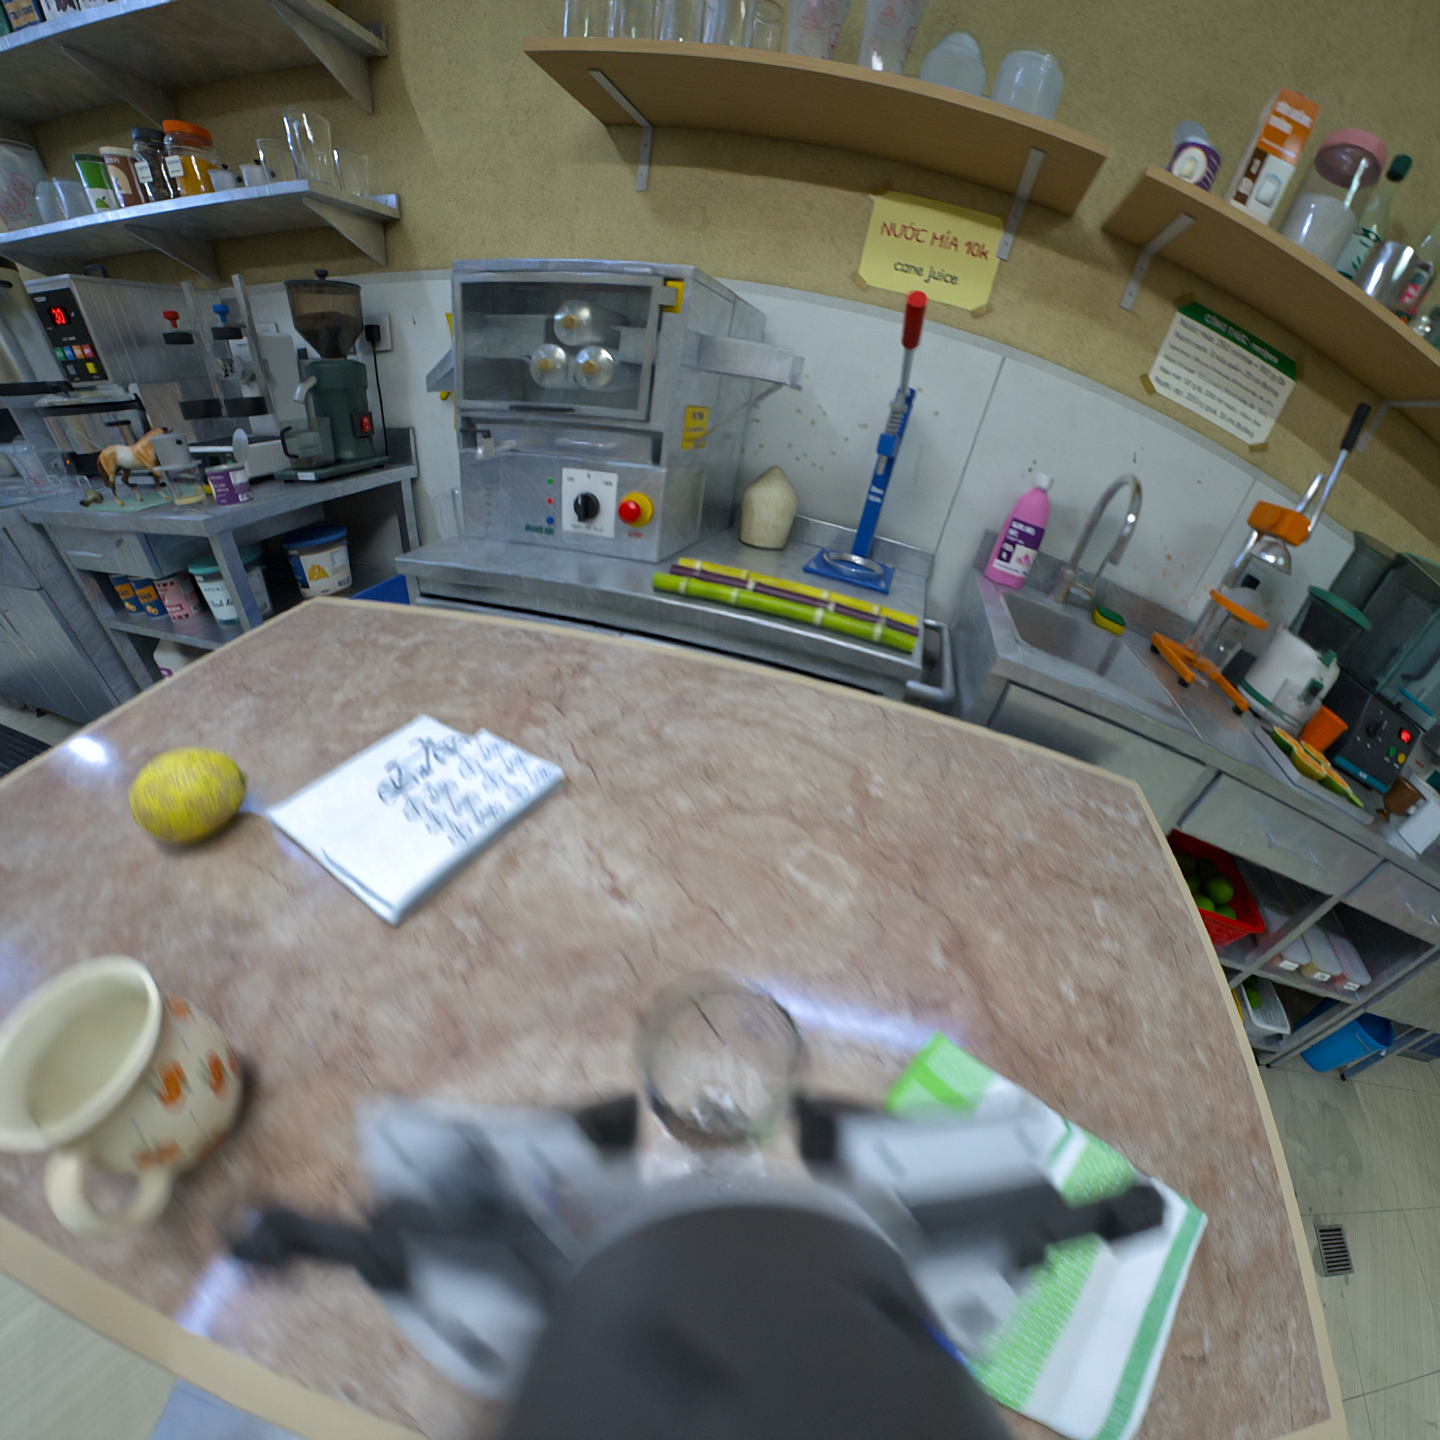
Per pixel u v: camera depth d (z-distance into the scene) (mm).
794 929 384
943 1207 84
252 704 384
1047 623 1013
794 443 943
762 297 722
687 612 700
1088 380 758
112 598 737
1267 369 651
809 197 582
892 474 970
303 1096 207
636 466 671
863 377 828
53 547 565
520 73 400
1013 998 389
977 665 782
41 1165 120
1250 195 378
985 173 498
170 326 514
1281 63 300
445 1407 143
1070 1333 220
